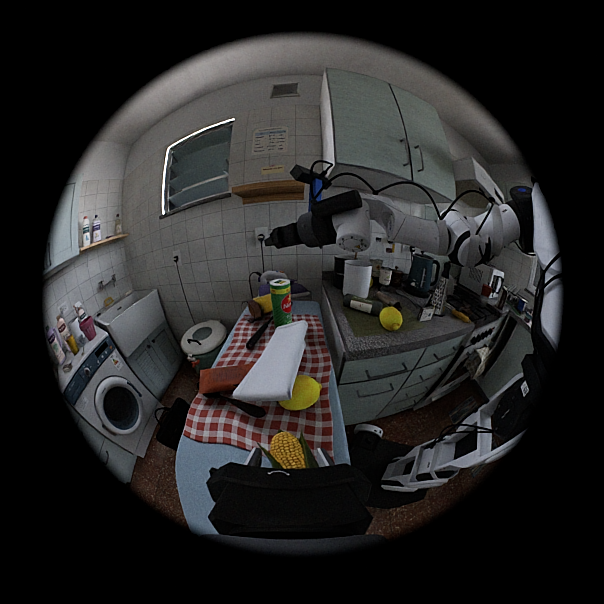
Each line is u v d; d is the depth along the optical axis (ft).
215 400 0.875
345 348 1.358
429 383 1.899
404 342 1.262
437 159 1.039
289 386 0.761
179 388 3.095
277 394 0.681
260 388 0.760
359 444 1.741
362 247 0.873
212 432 0.624
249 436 0.660
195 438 0.535
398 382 1.688
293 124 1.674
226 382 0.936
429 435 1.689
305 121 1.640
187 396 2.942
